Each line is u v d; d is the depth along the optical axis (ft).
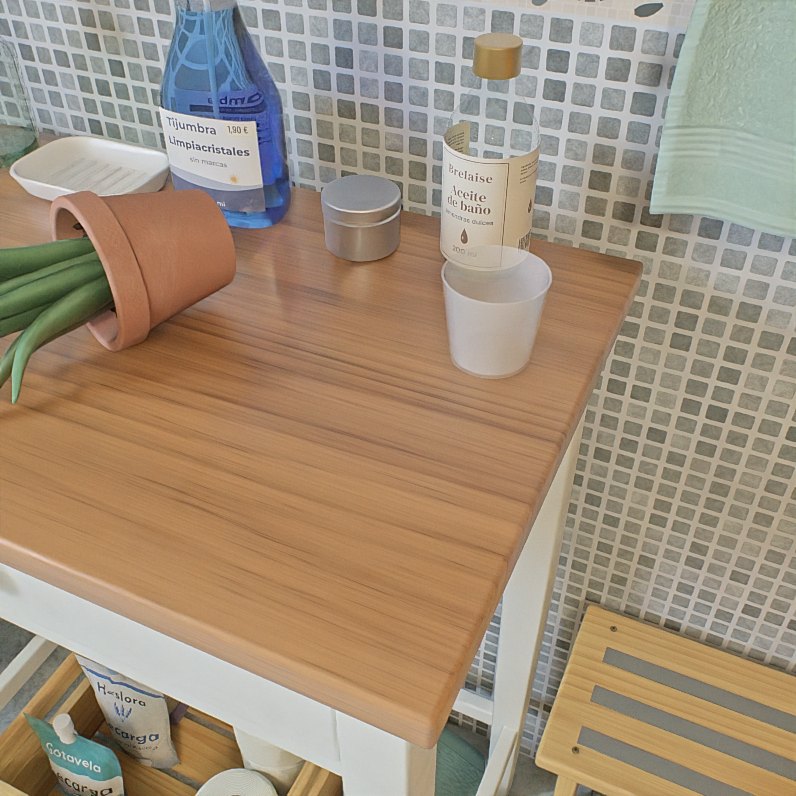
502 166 1.755
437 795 3.464
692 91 1.581
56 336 1.693
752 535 2.508
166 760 3.714
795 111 1.520
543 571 2.606
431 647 1.244
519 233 1.881
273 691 1.498
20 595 1.740
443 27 1.995
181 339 1.824
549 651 3.278
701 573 2.688
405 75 2.109
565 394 1.674
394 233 2.052
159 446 1.572
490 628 3.354
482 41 1.685
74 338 1.830
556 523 2.459
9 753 3.343
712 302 2.120
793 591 2.570
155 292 1.669
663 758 2.456
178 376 1.728
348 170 2.349
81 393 1.690
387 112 2.191
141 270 1.633
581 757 2.464
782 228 1.634
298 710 1.501
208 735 3.865
